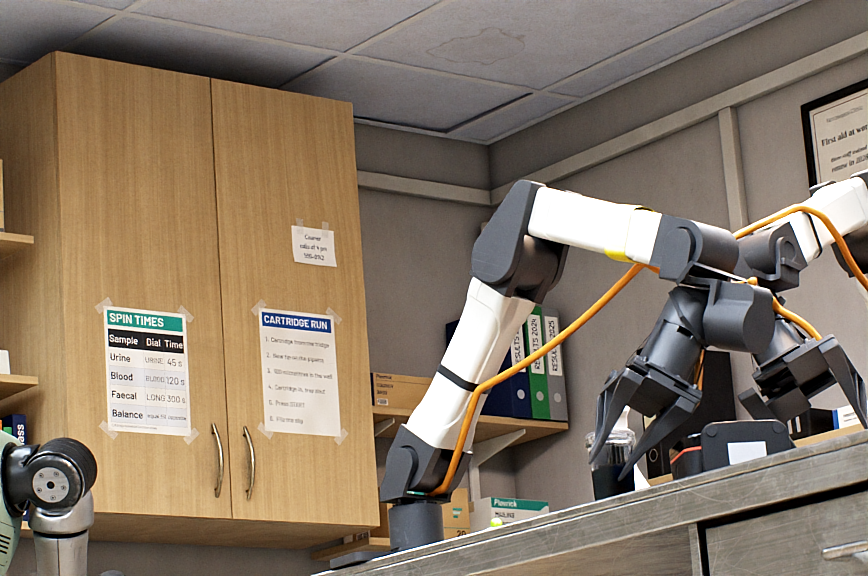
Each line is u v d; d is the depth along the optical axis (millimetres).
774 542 2330
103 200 5555
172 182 5681
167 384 5538
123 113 5645
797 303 5785
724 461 2498
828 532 2278
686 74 6163
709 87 6093
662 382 2583
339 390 5828
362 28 5839
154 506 5441
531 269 2812
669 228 2660
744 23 5991
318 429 5762
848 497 2263
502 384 6276
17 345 5570
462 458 2877
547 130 6565
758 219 5914
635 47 6083
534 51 6079
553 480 6403
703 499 2382
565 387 6403
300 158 5926
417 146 6602
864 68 5694
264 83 6169
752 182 5942
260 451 5648
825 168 5747
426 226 6553
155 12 5646
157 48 5883
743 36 6017
